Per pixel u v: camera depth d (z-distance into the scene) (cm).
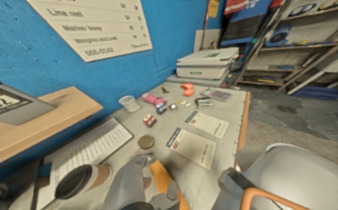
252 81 173.0
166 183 18.1
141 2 36.3
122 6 31.7
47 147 33.1
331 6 87.7
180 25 60.5
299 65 137.7
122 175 10.9
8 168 27.8
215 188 18.7
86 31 27.6
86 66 31.6
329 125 94.7
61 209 19.7
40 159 31.3
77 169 18.3
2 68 20.3
